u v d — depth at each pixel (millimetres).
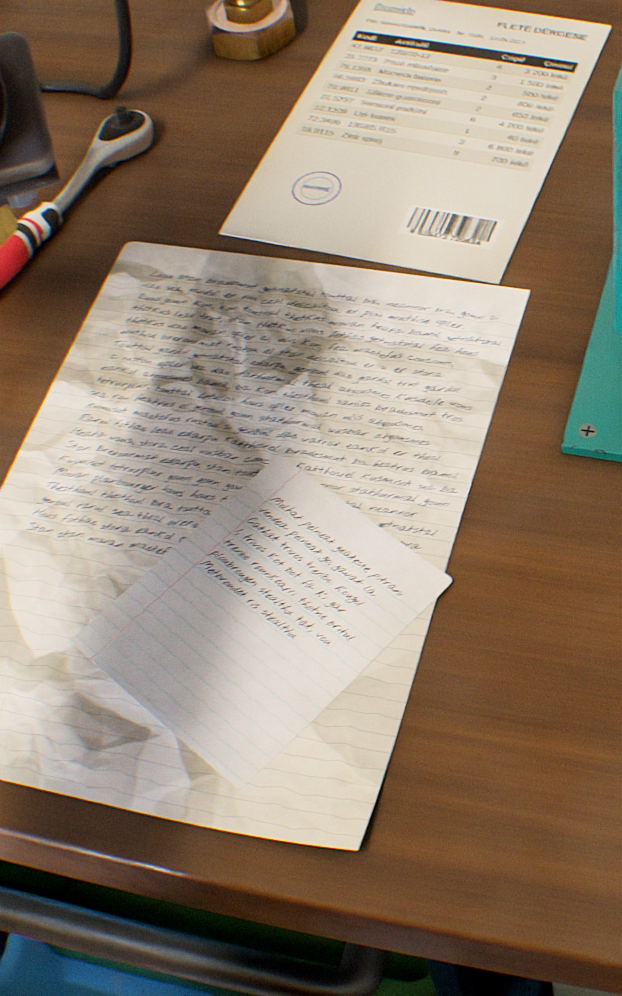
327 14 918
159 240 805
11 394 745
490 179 827
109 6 930
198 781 623
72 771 624
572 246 799
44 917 777
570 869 602
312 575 680
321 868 601
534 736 636
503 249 796
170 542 691
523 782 624
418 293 780
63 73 892
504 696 647
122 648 658
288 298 779
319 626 665
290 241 801
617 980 592
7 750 629
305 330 766
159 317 772
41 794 618
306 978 761
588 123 855
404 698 646
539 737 636
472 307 774
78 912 781
